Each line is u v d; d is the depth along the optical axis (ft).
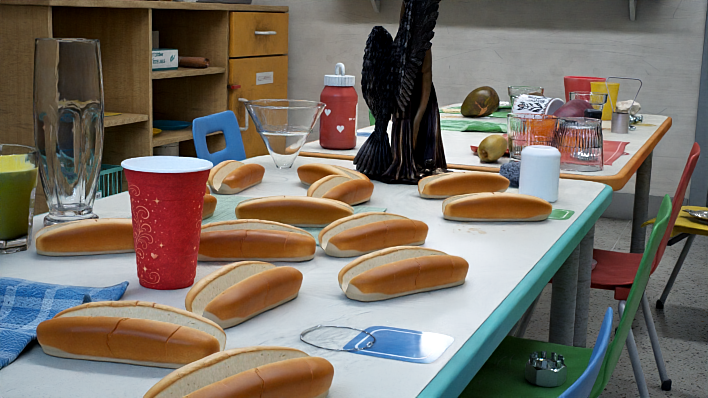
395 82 4.852
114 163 11.004
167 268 2.917
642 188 8.840
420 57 4.782
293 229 3.389
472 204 4.004
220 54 12.239
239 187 4.507
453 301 2.916
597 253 6.705
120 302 2.410
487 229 3.913
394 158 4.928
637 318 8.516
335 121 5.969
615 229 12.103
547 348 4.750
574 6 12.556
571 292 5.083
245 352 2.096
